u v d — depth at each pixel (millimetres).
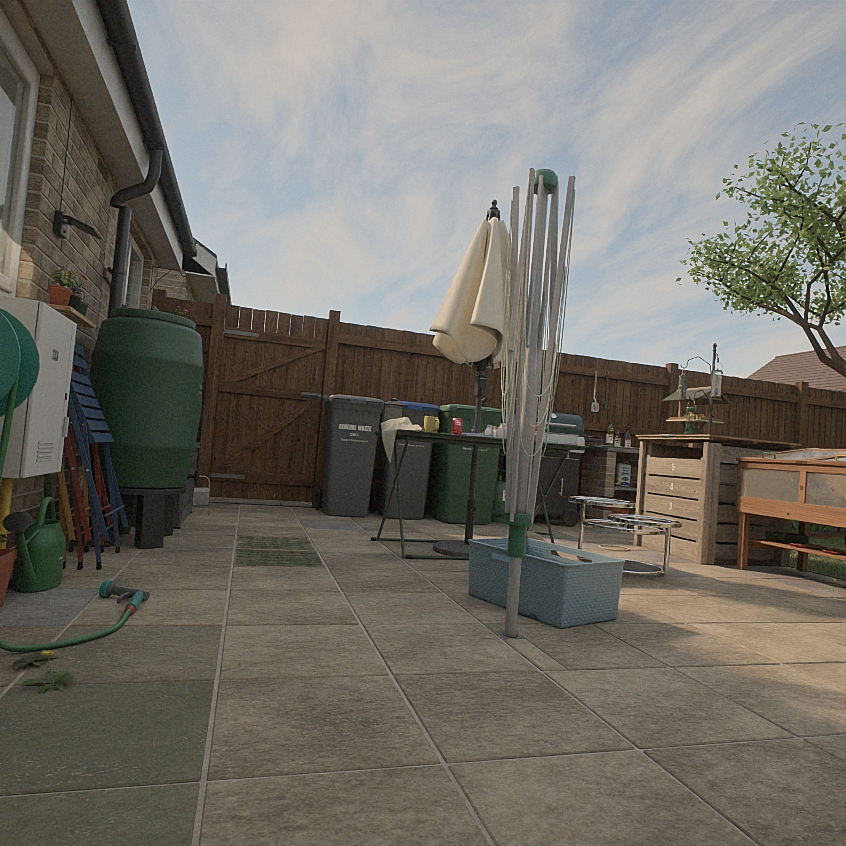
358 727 1340
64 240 2924
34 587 2176
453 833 993
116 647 1707
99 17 2532
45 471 2270
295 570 2916
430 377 6212
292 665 1679
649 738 1403
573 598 2291
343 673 1651
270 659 1711
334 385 5922
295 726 1321
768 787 1224
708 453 4219
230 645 1799
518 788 1145
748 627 2522
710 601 2979
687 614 2666
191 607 2154
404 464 5410
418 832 988
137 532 3155
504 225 3917
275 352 5724
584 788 1164
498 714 1468
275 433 5686
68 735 1204
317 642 1890
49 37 2422
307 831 968
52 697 1364
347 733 1308
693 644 2205
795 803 1172
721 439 4455
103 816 963
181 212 4728
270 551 3355
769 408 7469
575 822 1051
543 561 2333
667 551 3561
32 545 2177
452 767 1202
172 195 4372
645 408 6949
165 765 1125
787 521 4409
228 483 5577
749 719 1561
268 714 1368
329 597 2453
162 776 1088
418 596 2594
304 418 5789
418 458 5447
